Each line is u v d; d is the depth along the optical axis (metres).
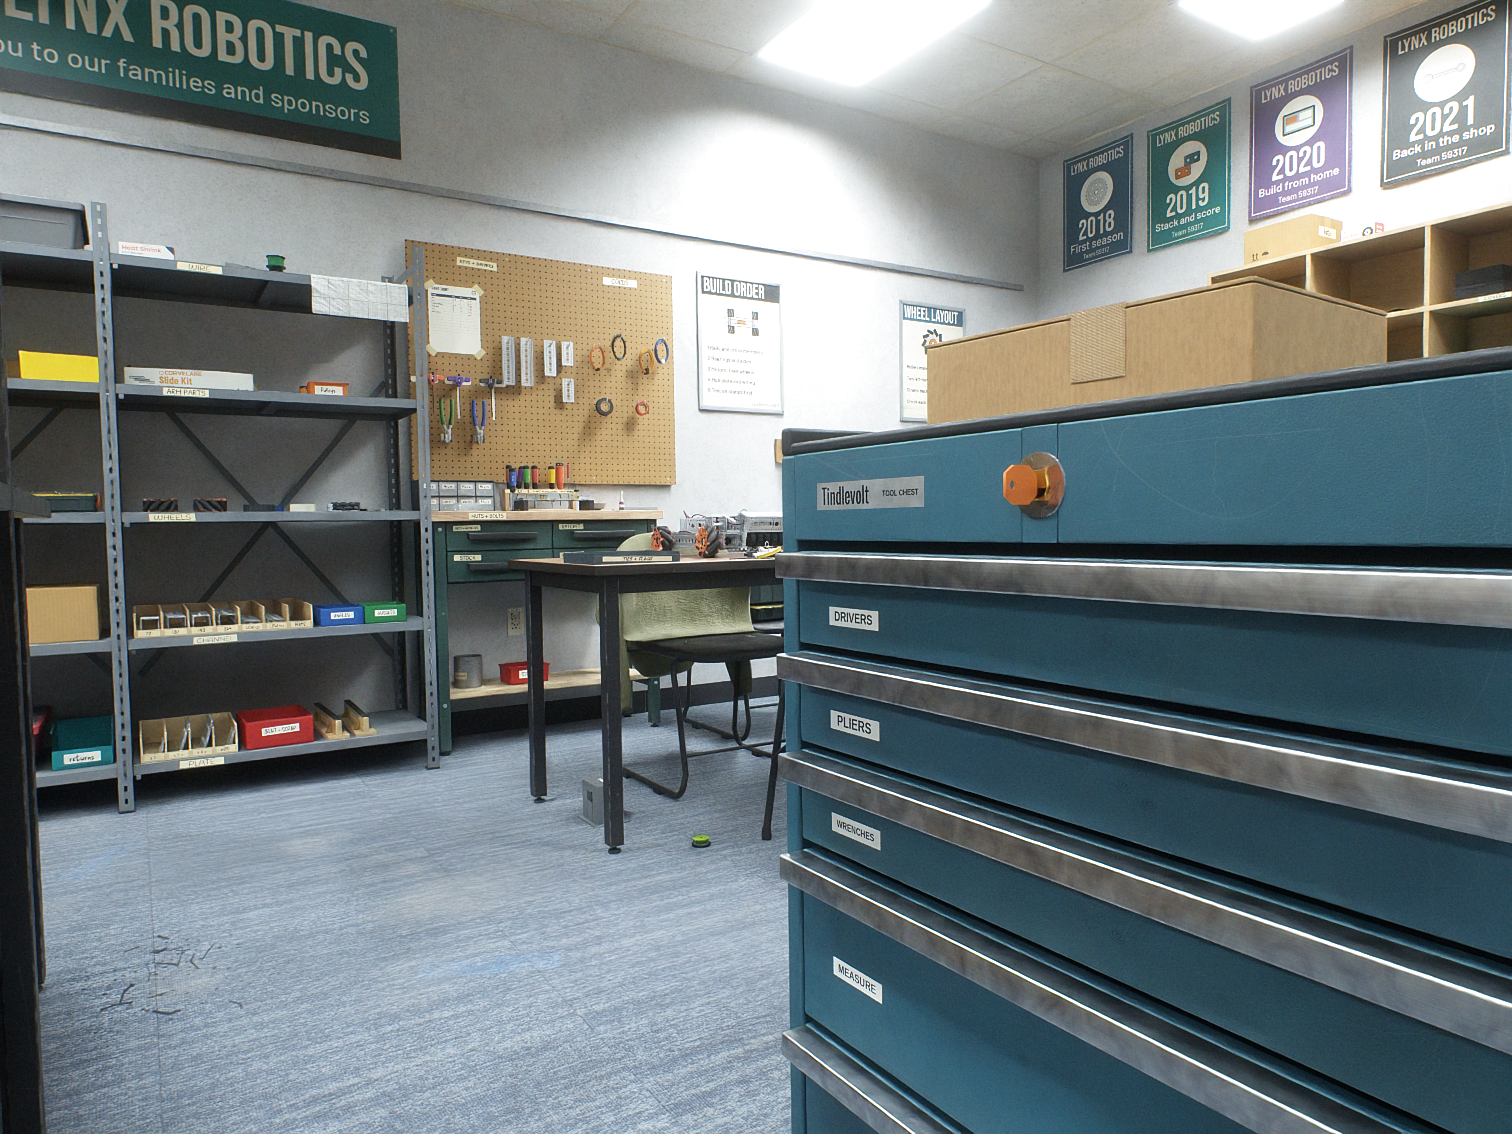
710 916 2.103
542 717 2.976
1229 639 0.510
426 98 3.822
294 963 1.905
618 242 4.272
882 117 5.013
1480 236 3.825
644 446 4.344
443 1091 1.464
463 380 3.857
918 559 0.674
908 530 0.716
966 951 0.649
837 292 4.912
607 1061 1.539
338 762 3.550
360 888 2.299
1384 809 0.426
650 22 4.038
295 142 3.581
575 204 4.162
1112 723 0.544
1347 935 0.456
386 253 3.762
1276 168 4.486
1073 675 0.596
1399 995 0.424
